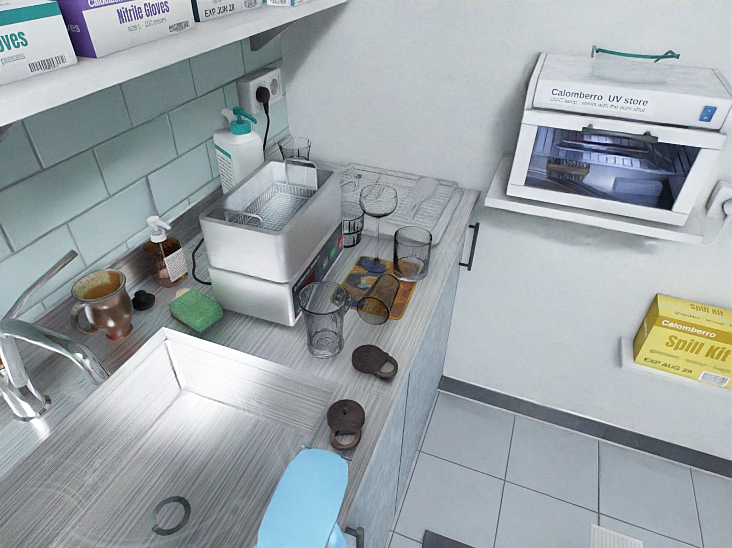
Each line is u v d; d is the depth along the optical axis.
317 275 0.965
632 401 1.602
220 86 1.130
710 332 1.235
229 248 0.832
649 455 1.698
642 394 1.570
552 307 1.504
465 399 1.885
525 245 1.414
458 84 1.221
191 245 1.133
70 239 0.845
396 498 1.360
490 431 1.770
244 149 1.040
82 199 0.849
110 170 0.891
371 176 1.411
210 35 0.751
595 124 0.915
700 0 0.957
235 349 0.868
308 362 0.845
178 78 0.998
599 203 0.999
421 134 1.335
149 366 0.904
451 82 1.225
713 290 1.285
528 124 0.962
